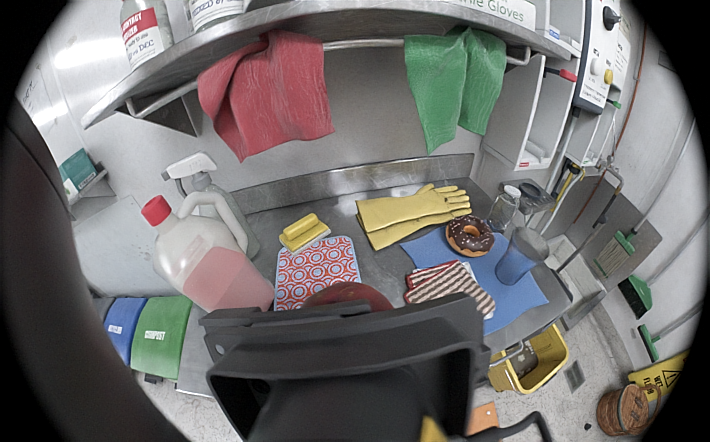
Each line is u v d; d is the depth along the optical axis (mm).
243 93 183
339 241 426
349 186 532
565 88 257
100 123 241
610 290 633
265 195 507
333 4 118
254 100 190
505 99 353
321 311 78
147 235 524
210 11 122
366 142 470
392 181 541
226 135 228
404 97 399
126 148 320
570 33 159
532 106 285
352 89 376
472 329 61
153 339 497
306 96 192
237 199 498
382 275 361
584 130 358
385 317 62
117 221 448
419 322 60
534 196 522
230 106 202
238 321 79
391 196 525
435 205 452
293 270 384
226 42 140
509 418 574
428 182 557
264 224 498
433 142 250
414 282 327
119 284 692
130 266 612
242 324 79
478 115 238
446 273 323
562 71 200
